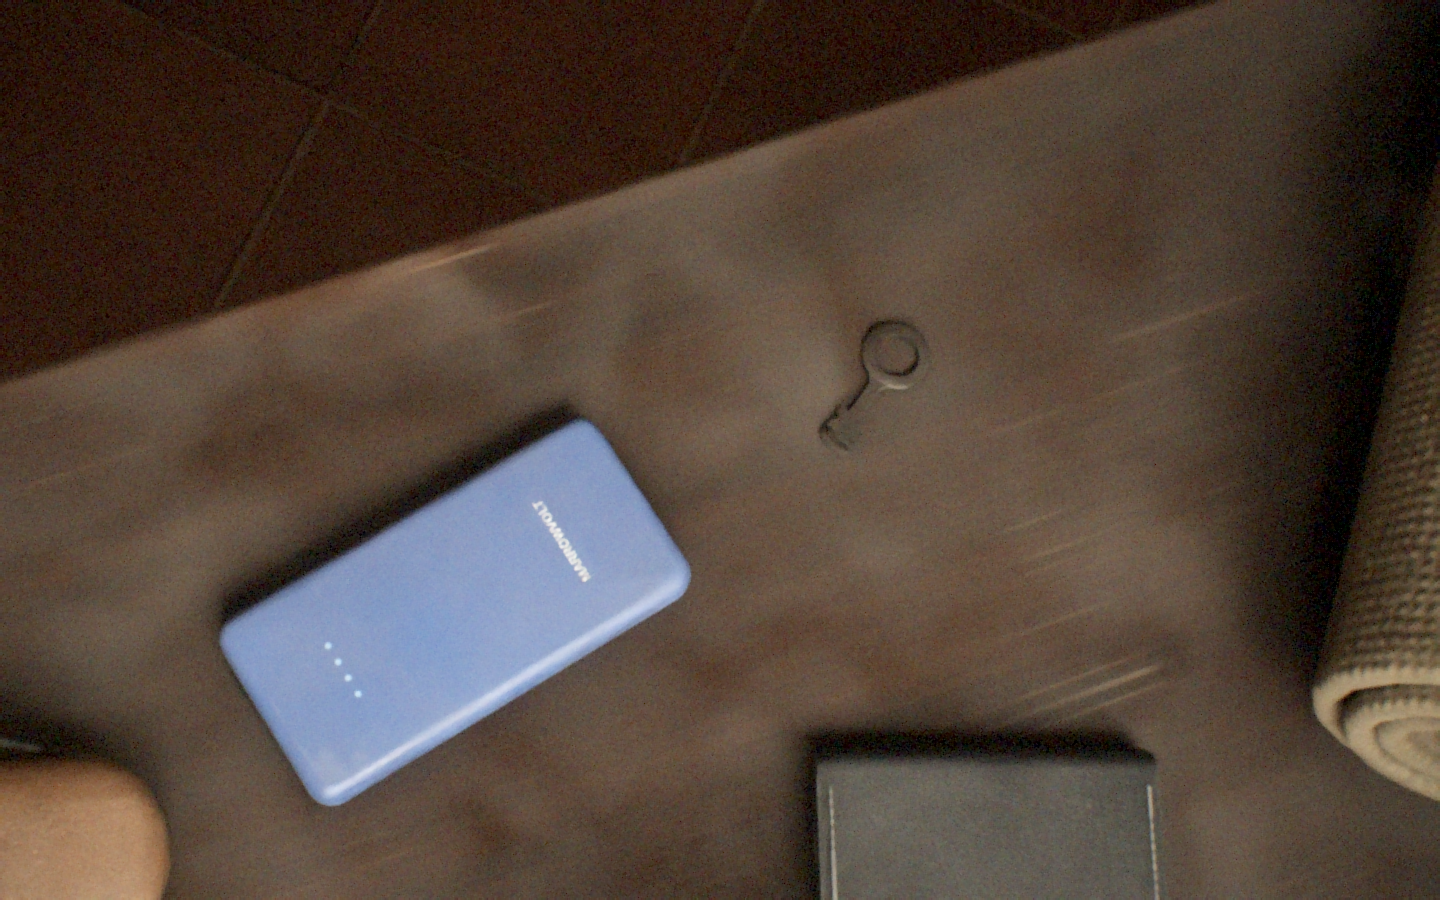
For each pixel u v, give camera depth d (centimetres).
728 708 83.4
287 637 80.8
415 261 86.6
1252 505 87.5
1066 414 87.7
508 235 87.3
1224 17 92.8
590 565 82.6
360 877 80.5
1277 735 85.2
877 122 90.1
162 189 184.2
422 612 81.5
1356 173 91.6
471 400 85.4
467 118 188.5
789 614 84.5
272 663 80.5
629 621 82.5
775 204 88.7
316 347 85.4
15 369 179.2
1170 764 84.5
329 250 184.4
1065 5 196.8
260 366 85.0
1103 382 88.2
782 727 83.4
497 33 190.7
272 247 184.0
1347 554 81.6
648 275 87.4
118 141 184.9
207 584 82.7
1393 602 77.4
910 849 80.9
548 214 87.7
